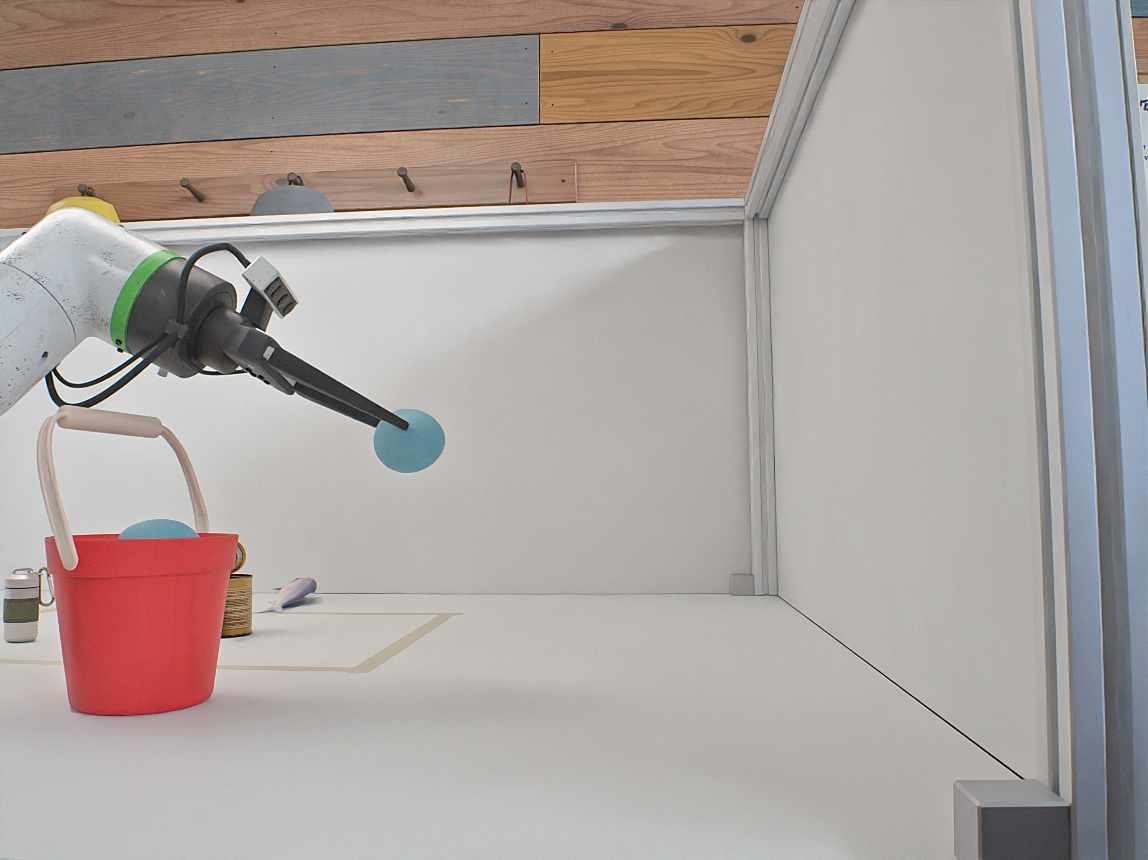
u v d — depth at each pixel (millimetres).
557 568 1708
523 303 1753
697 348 1720
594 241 1752
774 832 465
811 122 1219
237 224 1772
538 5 2143
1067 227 407
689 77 2101
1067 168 409
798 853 436
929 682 733
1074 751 390
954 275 660
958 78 638
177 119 2190
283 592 1528
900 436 815
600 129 2107
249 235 1767
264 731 681
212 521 1769
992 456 592
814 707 748
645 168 2092
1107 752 397
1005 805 392
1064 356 403
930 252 716
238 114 2179
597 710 749
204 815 493
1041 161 413
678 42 2109
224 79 2189
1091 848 385
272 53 2185
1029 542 534
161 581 728
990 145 582
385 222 1756
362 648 1078
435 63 2151
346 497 1751
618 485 1711
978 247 610
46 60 2231
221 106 2184
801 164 1306
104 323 826
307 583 1599
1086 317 405
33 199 2204
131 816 489
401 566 1732
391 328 1770
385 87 2155
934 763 580
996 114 570
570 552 1709
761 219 1689
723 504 1693
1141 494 396
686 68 2103
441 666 957
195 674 755
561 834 467
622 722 707
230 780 558
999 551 581
